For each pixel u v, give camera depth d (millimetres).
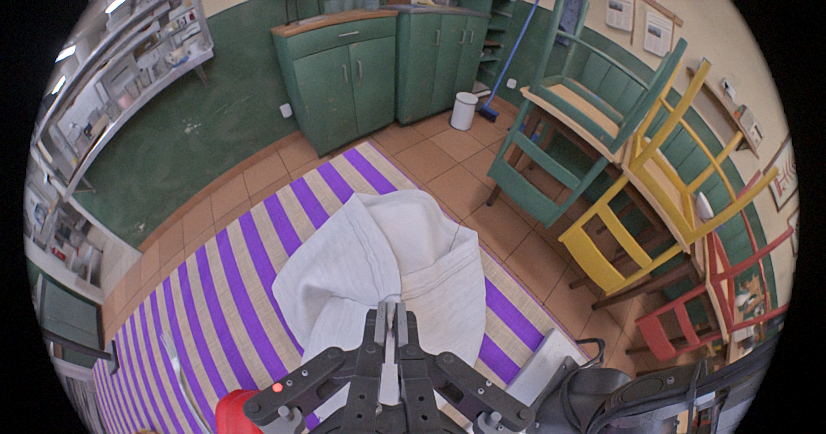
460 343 188
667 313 861
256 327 190
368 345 98
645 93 430
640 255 492
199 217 1118
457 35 1147
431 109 1599
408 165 1430
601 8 658
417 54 1113
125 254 823
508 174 842
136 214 733
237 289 210
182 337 158
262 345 181
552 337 193
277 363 173
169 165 835
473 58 1414
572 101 645
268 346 182
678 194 452
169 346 143
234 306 198
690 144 613
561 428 100
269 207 275
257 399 55
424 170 1414
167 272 869
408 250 198
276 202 280
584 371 146
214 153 1082
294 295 198
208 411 115
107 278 628
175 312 172
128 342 110
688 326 313
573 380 149
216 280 210
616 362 753
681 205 418
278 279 210
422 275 181
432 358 100
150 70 1548
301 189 294
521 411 62
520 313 219
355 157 331
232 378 151
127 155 517
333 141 1321
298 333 188
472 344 190
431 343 179
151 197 807
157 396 89
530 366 177
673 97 602
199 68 646
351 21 788
